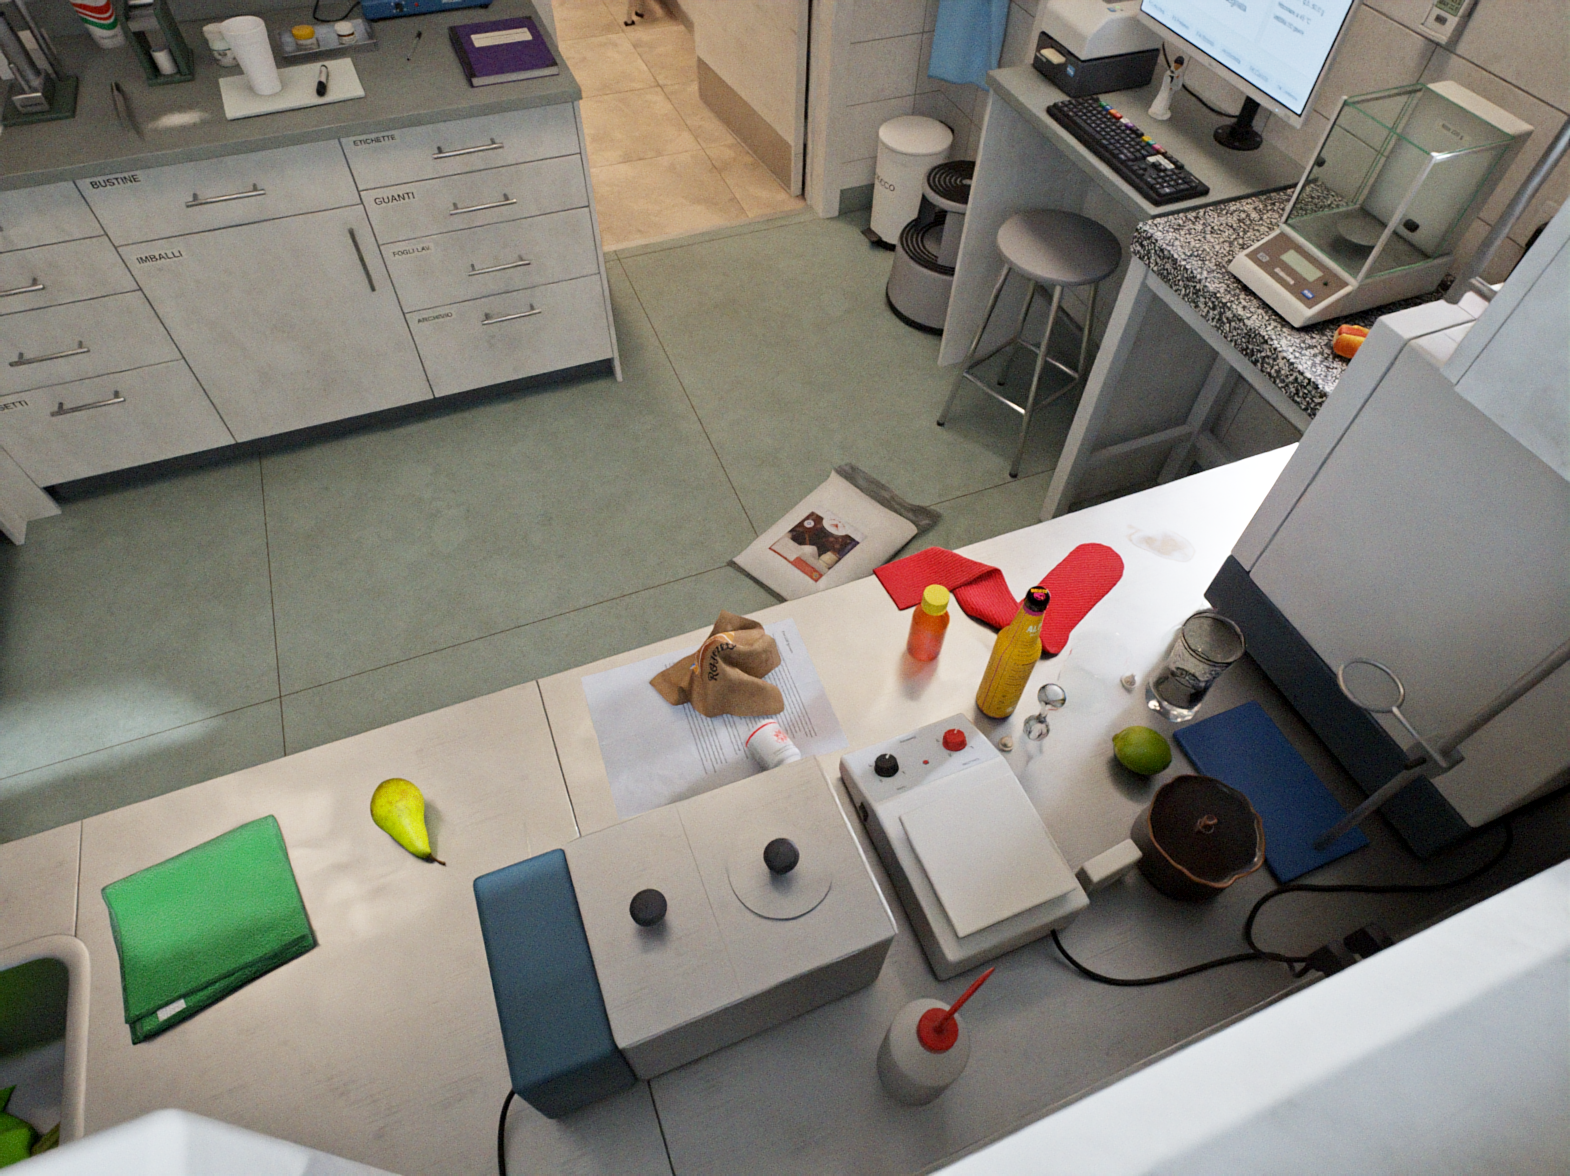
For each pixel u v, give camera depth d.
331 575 2.416
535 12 2.405
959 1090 0.906
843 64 3.063
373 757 1.110
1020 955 0.985
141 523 2.511
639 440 2.746
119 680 2.212
